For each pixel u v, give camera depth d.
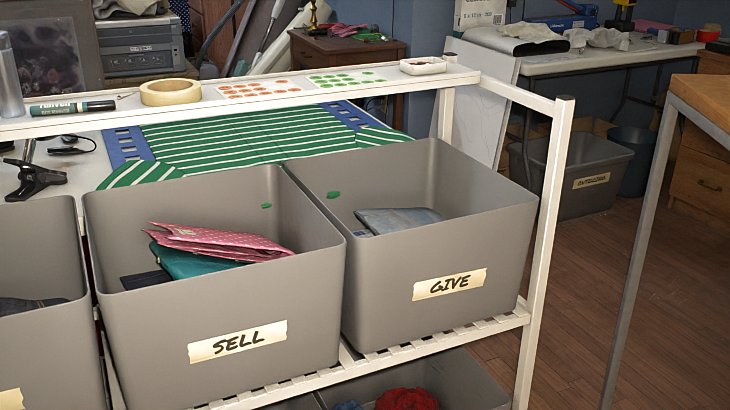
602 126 3.480
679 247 2.684
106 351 1.162
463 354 1.548
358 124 1.772
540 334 2.134
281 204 1.330
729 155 2.675
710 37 2.868
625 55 2.652
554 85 3.370
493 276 1.214
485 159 2.688
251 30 3.879
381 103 3.281
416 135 3.116
